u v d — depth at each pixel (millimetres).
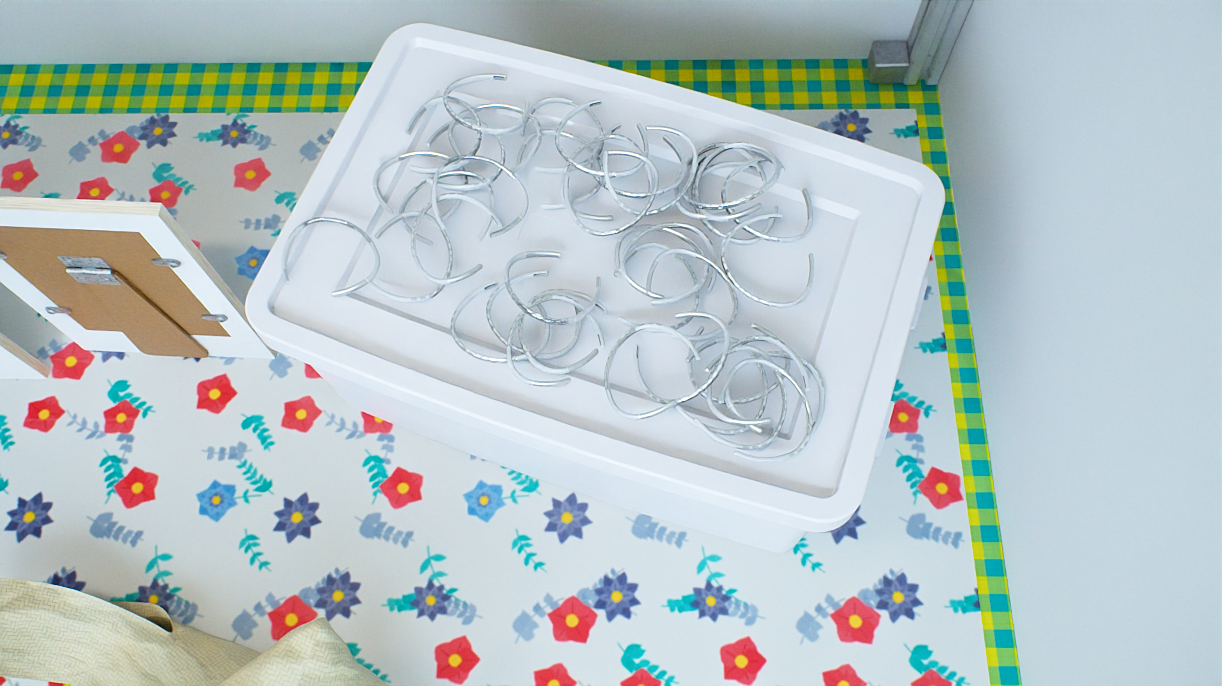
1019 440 733
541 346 645
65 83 945
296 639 570
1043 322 690
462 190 689
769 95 927
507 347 640
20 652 721
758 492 609
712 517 716
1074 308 642
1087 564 624
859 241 682
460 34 743
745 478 613
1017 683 730
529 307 651
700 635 746
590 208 700
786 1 873
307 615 756
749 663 738
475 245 691
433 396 636
